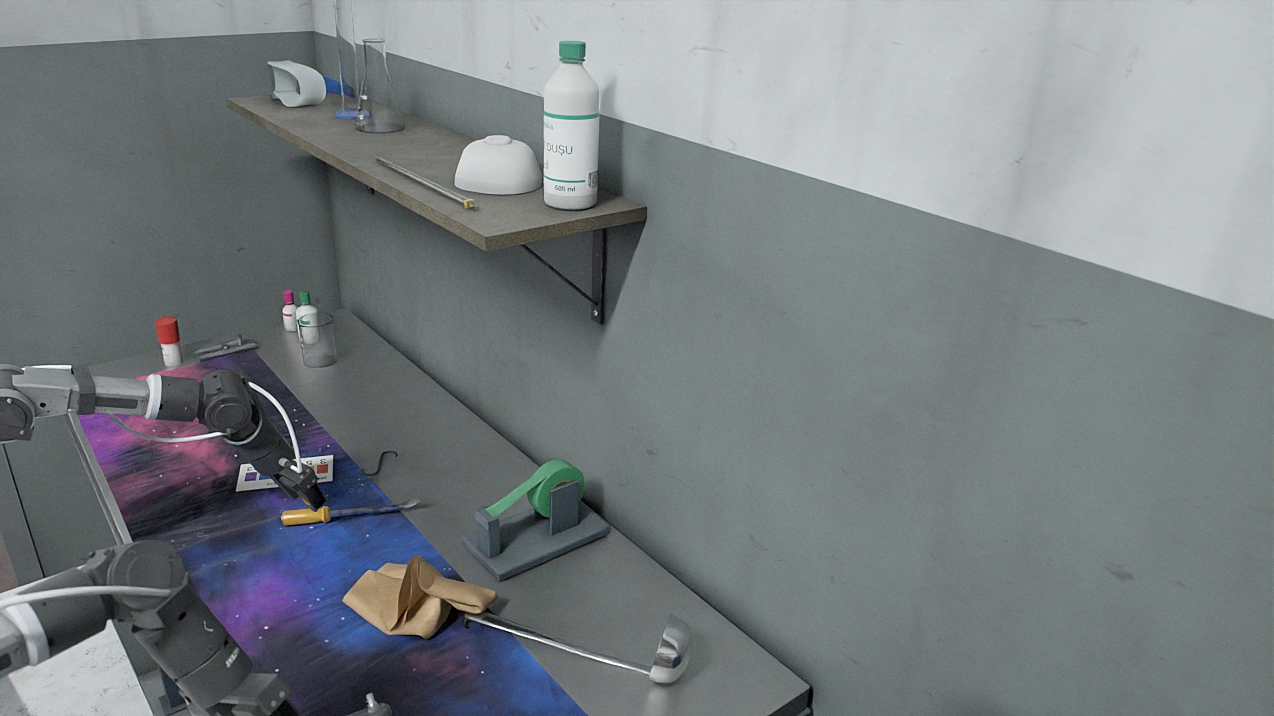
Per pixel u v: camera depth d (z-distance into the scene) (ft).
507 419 5.410
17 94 5.390
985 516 2.896
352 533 4.499
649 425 4.259
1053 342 2.570
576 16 3.942
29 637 2.194
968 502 2.935
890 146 2.842
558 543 4.410
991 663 3.015
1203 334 2.243
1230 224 2.135
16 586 8.178
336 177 6.671
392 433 5.384
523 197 3.919
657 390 4.141
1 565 8.427
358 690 3.590
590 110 3.613
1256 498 2.234
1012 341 2.672
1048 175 2.462
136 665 7.250
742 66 3.251
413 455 5.176
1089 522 2.613
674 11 3.456
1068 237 2.461
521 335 5.024
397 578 4.039
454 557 4.372
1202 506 2.345
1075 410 2.566
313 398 5.726
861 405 3.198
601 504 4.784
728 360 3.703
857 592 3.438
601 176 4.082
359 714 2.768
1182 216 2.216
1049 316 2.560
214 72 6.046
